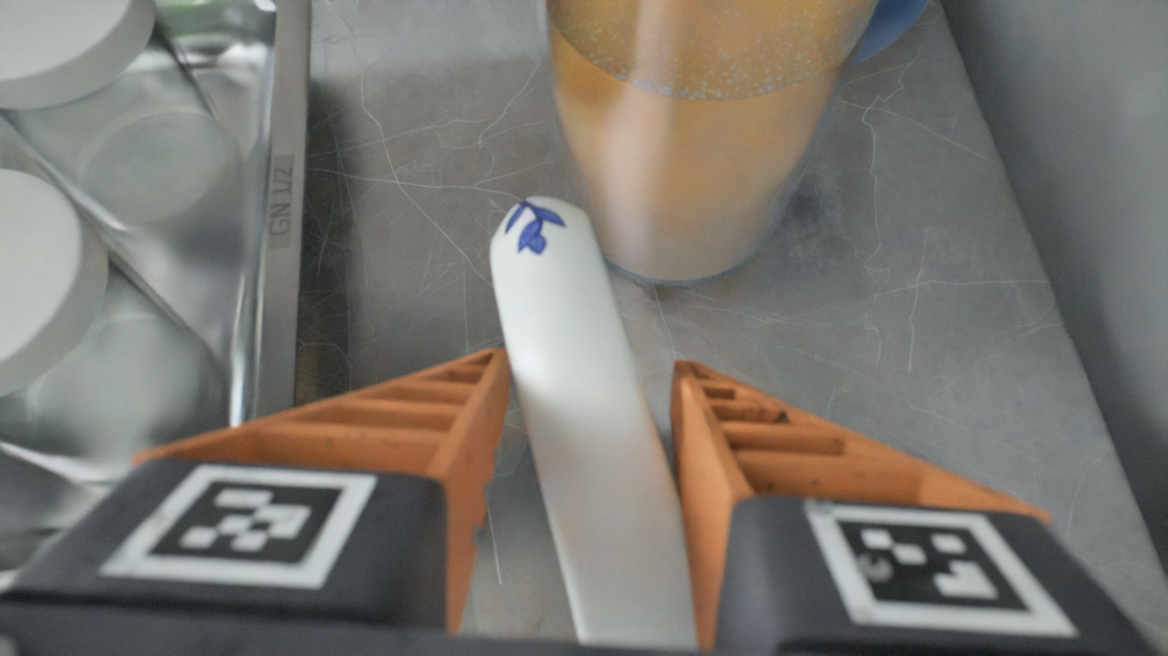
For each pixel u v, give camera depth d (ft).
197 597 0.220
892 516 0.277
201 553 0.236
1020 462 0.957
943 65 1.222
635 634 0.398
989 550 0.261
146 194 1.120
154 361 1.011
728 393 0.440
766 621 0.231
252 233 1.086
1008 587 0.243
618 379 0.436
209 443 0.308
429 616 0.266
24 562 0.877
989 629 0.226
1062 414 0.982
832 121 1.178
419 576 0.247
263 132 1.155
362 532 0.252
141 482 0.273
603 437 0.424
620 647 0.190
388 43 1.253
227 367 1.006
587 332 0.445
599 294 0.460
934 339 1.027
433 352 1.026
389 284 1.070
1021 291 1.055
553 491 0.423
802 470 0.326
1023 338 1.026
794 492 0.329
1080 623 0.230
